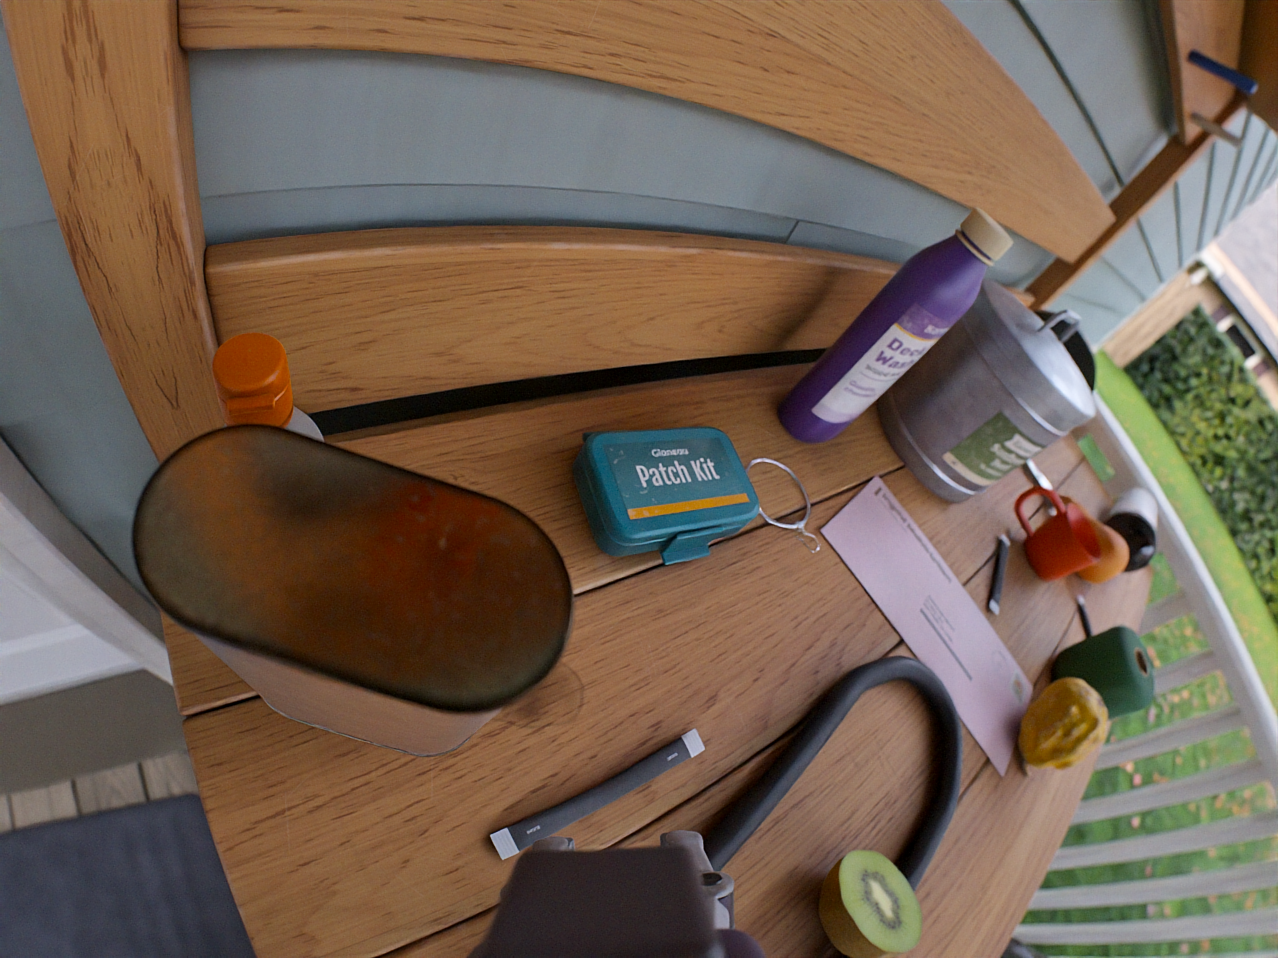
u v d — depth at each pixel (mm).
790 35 190
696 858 136
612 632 273
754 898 218
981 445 404
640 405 368
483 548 108
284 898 152
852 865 219
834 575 354
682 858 78
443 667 93
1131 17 277
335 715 133
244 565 86
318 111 172
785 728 278
